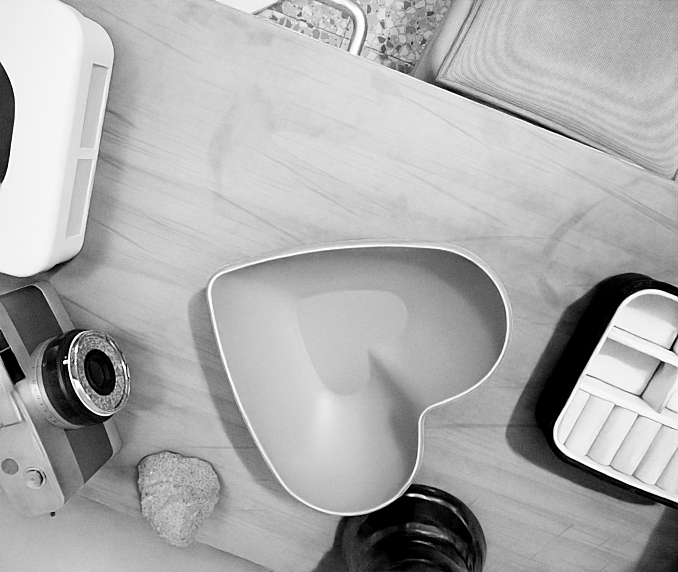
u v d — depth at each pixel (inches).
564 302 12.14
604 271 11.94
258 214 12.22
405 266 11.42
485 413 12.80
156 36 11.60
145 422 13.48
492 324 10.88
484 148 11.59
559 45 22.94
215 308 10.85
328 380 12.63
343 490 11.88
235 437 13.39
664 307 11.69
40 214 11.08
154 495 12.55
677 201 11.53
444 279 11.35
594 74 23.10
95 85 11.40
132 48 11.69
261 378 11.80
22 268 11.34
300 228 12.22
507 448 12.94
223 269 10.59
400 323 12.23
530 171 11.62
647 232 11.70
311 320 12.36
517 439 12.87
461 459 13.08
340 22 39.24
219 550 14.80
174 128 11.97
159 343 13.02
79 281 12.85
